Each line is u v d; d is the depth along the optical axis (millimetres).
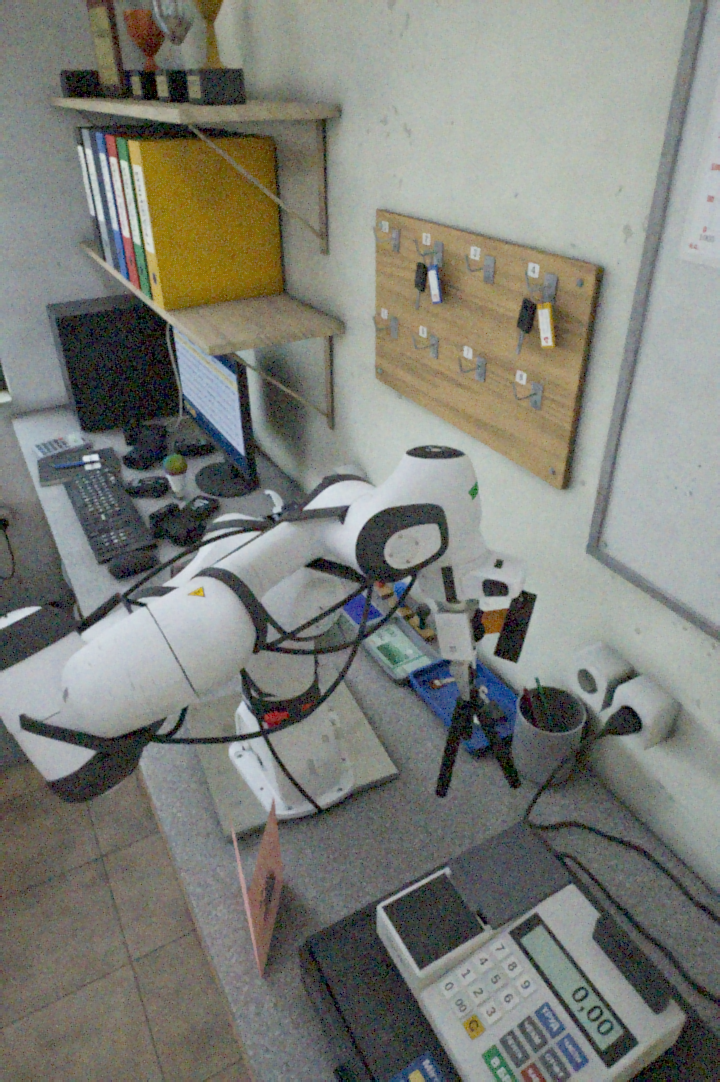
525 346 994
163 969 1771
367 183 1257
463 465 805
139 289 1699
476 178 1010
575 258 892
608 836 1041
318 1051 819
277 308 1562
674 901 964
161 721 759
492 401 1092
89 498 1873
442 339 1162
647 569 908
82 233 2242
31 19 1943
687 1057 729
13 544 2600
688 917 946
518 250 956
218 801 1085
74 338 2106
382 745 1193
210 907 962
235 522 1016
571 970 743
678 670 927
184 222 1490
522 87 892
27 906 1909
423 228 1126
